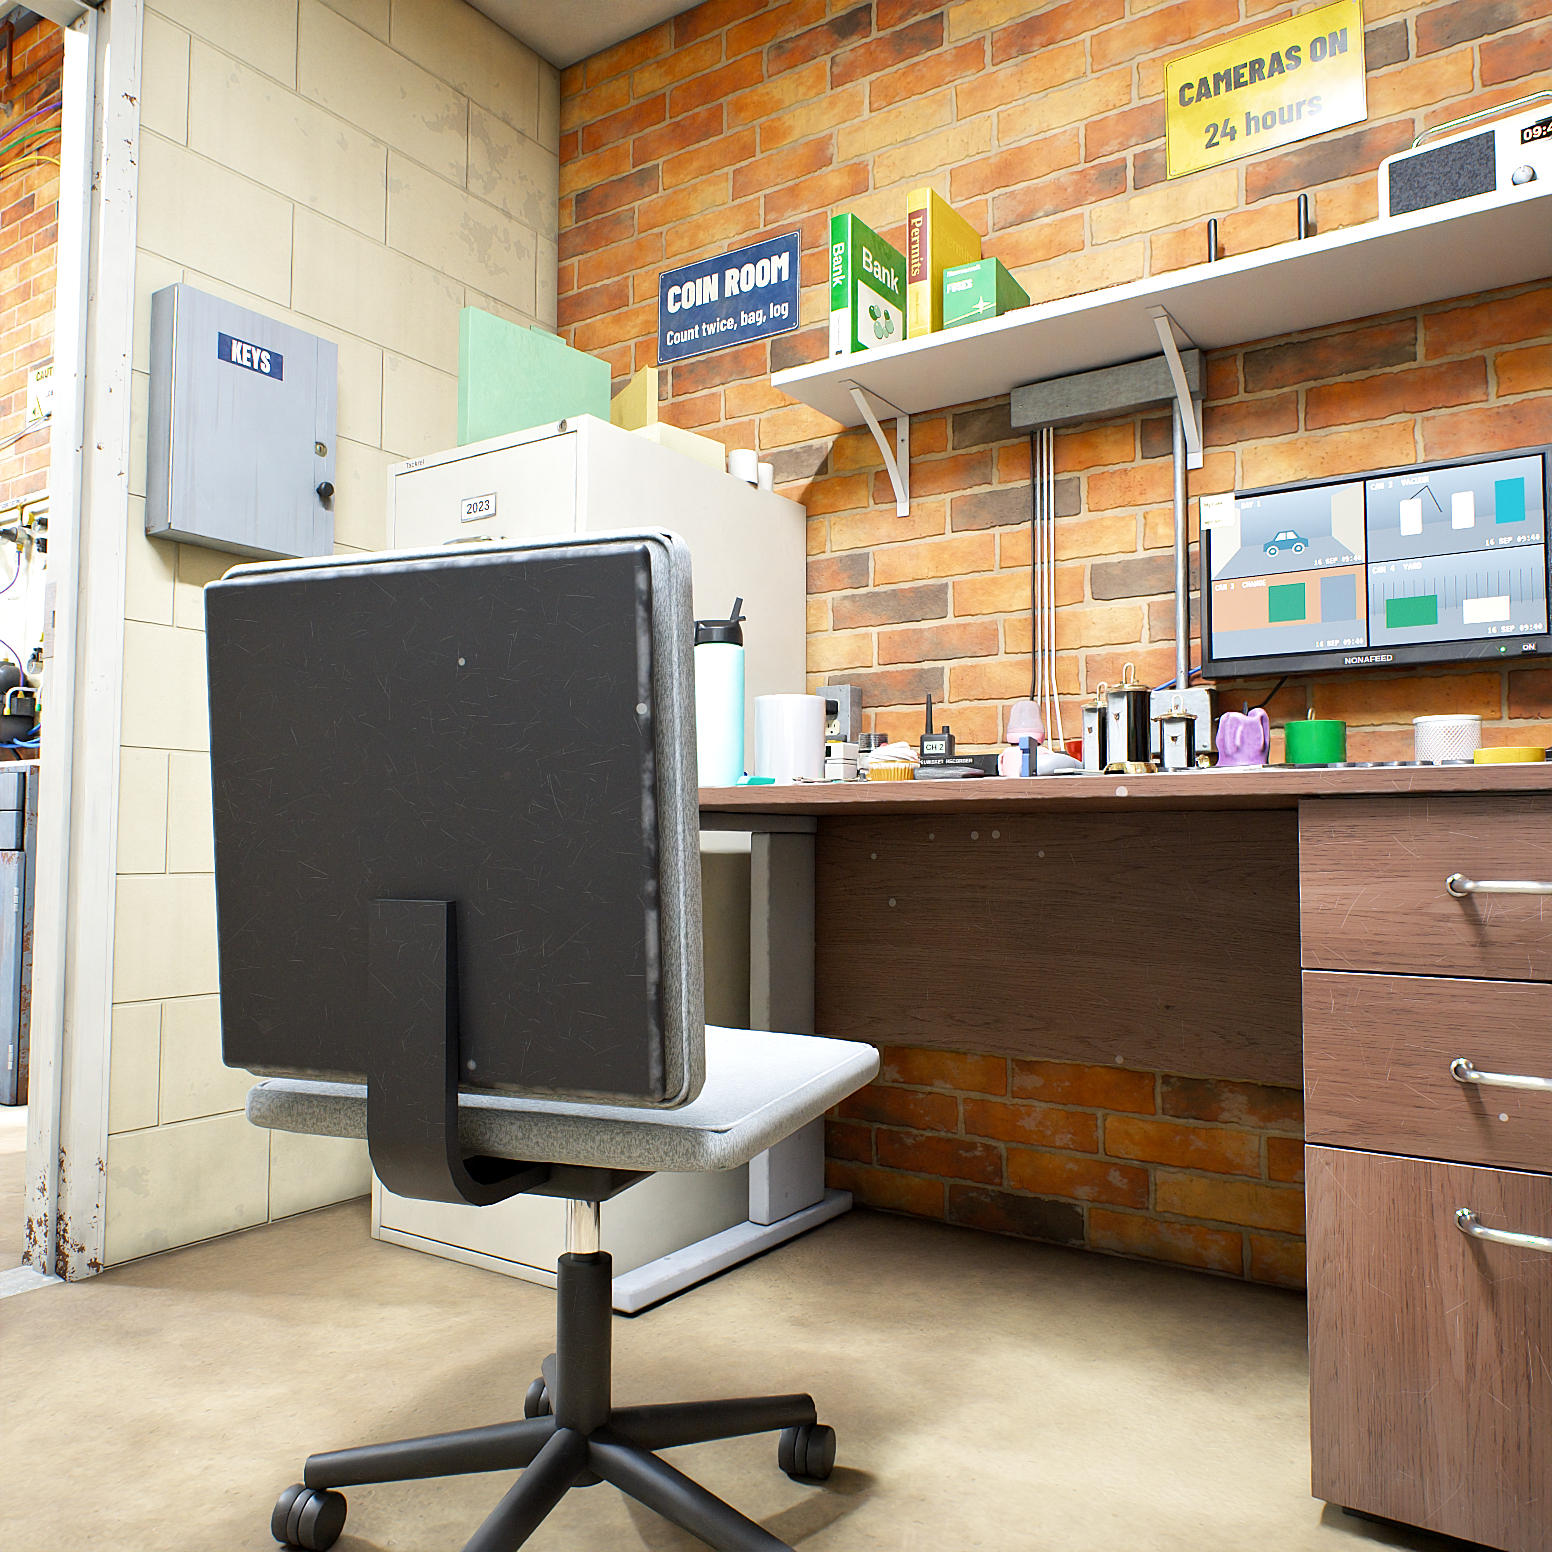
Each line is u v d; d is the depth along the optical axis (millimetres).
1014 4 2213
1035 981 1933
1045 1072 2090
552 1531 1197
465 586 919
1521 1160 1120
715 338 2554
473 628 918
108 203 1963
